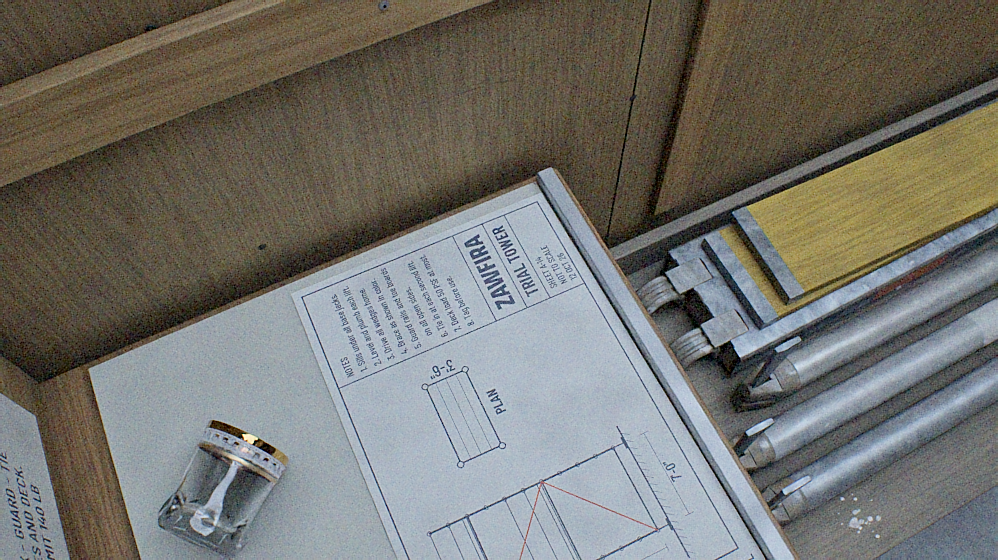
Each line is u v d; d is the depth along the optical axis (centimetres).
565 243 84.1
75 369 80.7
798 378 105.2
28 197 61.2
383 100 70.9
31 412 75.1
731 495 71.6
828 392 104.7
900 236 108.5
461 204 90.1
